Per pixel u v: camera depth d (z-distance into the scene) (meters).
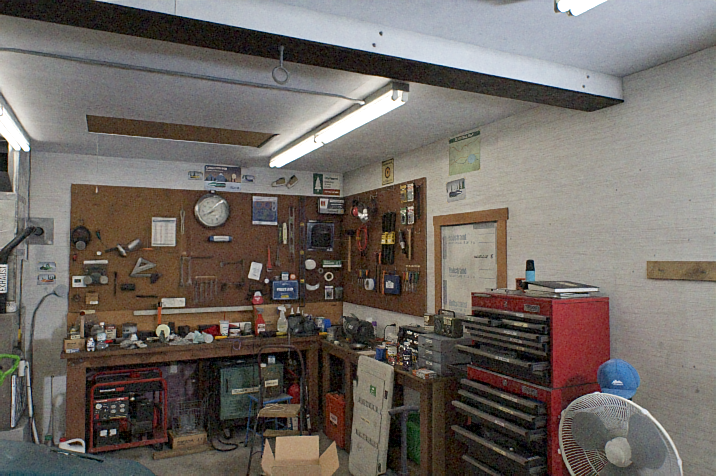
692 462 2.454
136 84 2.947
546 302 2.691
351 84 2.954
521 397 2.939
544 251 3.316
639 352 2.712
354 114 3.409
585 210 3.036
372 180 5.491
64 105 3.355
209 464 4.368
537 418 2.633
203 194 5.460
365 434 4.024
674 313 2.548
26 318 4.758
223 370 4.918
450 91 3.081
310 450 3.808
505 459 2.730
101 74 2.781
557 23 2.172
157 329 4.792
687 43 2.373
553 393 2.624
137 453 4.607
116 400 4.492
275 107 3.413
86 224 4.977
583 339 2.742
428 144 4.542
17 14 1.780
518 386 2.826
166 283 5.270
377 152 4.915
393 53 2.204
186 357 4.667
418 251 4.615
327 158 5.218
